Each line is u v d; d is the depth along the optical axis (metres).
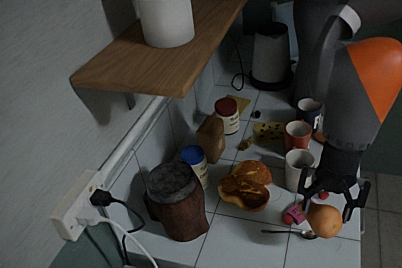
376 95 0.593
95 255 0.769
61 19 0.588
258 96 1.336
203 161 0.943
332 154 0.670
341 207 0.920
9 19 0.493
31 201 0.573
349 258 0.808
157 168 0.823
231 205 0.944
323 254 0.819
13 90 0.514
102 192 0.684
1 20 0.482
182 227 0.818
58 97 0.603
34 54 0.543
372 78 0.582
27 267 0.582
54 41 0.579
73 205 0.634
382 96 0.595
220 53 1.436
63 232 0.640
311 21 1.050
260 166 0.971
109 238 0.816
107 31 0.713
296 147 1.024
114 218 0.804
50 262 0.634
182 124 1.133
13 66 0.509
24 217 0.563
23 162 0.548
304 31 1.084
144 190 0.931
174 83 0.581
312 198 0.947
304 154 0.964
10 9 0.493
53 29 0.574
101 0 0.683
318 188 0.715
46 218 0.611
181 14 0.656
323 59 0.618
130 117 0.840
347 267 0.792
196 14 0.809
